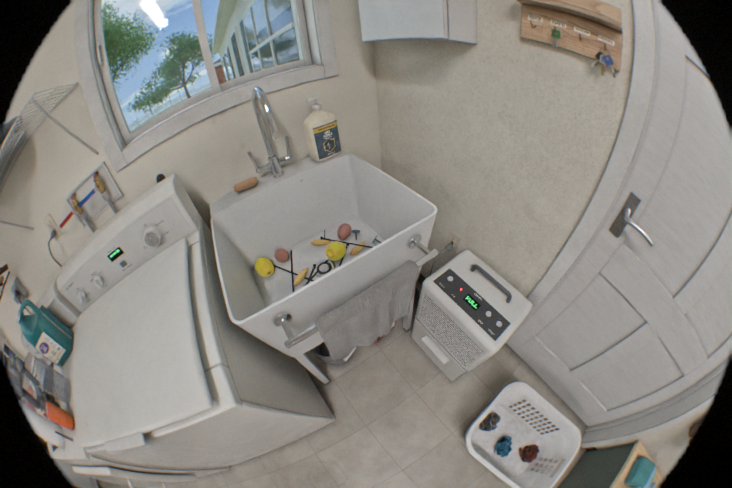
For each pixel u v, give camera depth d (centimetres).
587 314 61.1
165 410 23.4
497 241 78.6
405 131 92.4
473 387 99.8
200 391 27.1
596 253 51.4
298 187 87.0
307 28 64.4
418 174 100.2
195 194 74.5
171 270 46.2
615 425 40.6
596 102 27.9
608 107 25.7
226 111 64.4
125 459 18.9
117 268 46.8
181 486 52.1
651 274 32.3
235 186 77.3
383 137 107.5
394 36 50.4
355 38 71.0
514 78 43.2
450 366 92.5
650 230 31.2
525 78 40.6
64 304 31.0
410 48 63.9
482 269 75.7
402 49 66.8
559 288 70.1
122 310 37.7
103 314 36.3
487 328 65.1
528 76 39.5
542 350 87.7
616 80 20.0
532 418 79.4
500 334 62.9
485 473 65.2
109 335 32.1
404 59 69.3
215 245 61.2
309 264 93.7
